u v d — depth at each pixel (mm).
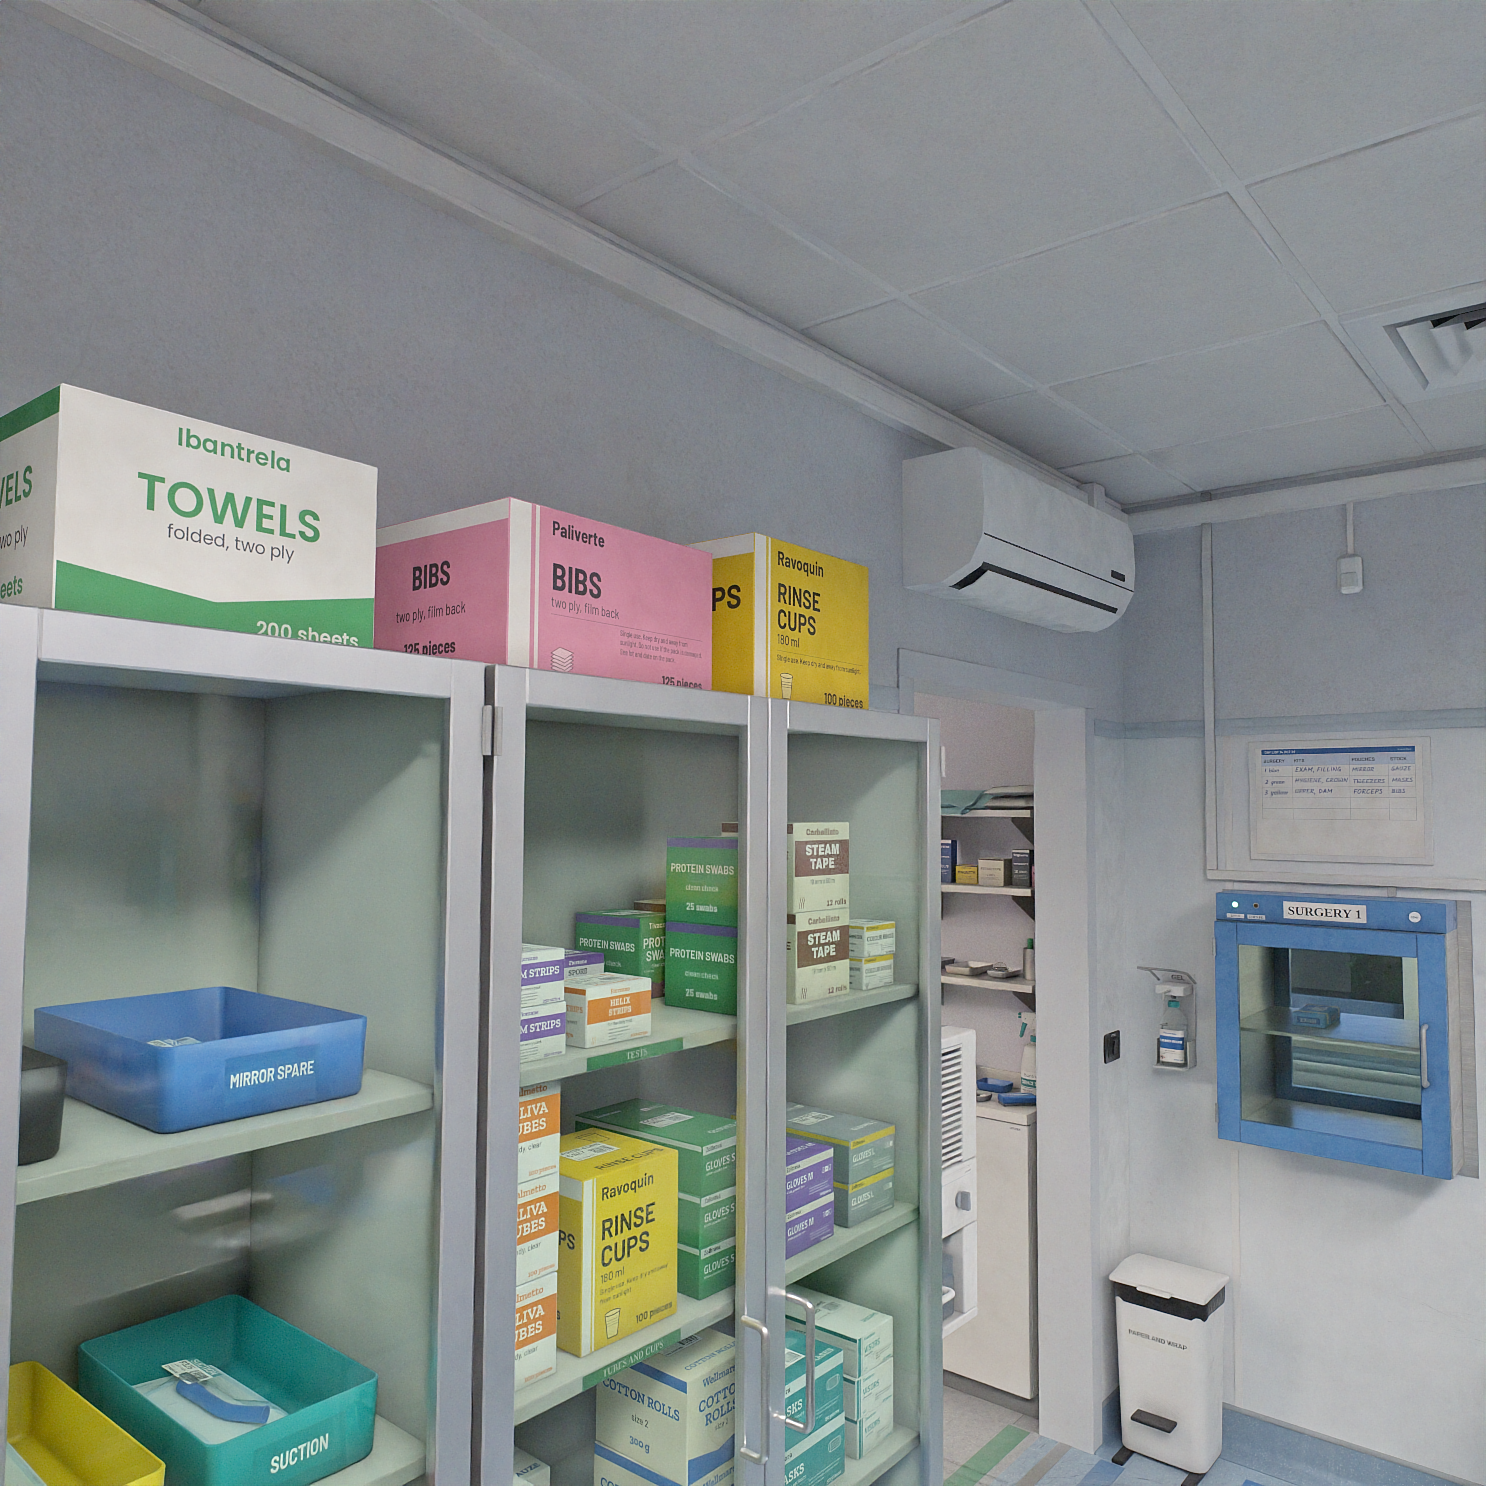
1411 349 2345
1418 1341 2998
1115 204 1809
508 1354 1163
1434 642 3049
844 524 2424
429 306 1635
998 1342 3431
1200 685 3431
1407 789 3066
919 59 1462
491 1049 1159
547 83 1515
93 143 1294
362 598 1168
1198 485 3374
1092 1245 3258
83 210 1284
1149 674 3530
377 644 1435
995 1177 3462
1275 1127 3063
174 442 1024
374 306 1566
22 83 1240
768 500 2226
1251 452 3060
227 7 1374
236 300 1417
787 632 1677
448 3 1375
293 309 1475
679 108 1567
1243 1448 3248
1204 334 2303
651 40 1428
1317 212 1830
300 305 1482
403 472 1594
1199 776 3420
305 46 1444
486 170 1720
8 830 834
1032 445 3012
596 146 1659
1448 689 3024
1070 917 3338
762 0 1356
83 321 1280
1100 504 3337
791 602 1687
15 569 996
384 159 1545
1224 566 3402
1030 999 3636
